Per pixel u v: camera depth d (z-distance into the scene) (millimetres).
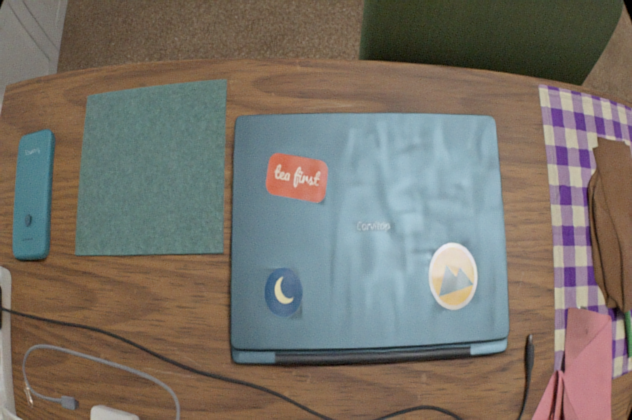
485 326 485
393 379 496
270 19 1391
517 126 545
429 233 503
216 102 550
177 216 527
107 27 1403
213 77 559
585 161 535
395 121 525
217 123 546
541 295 508
